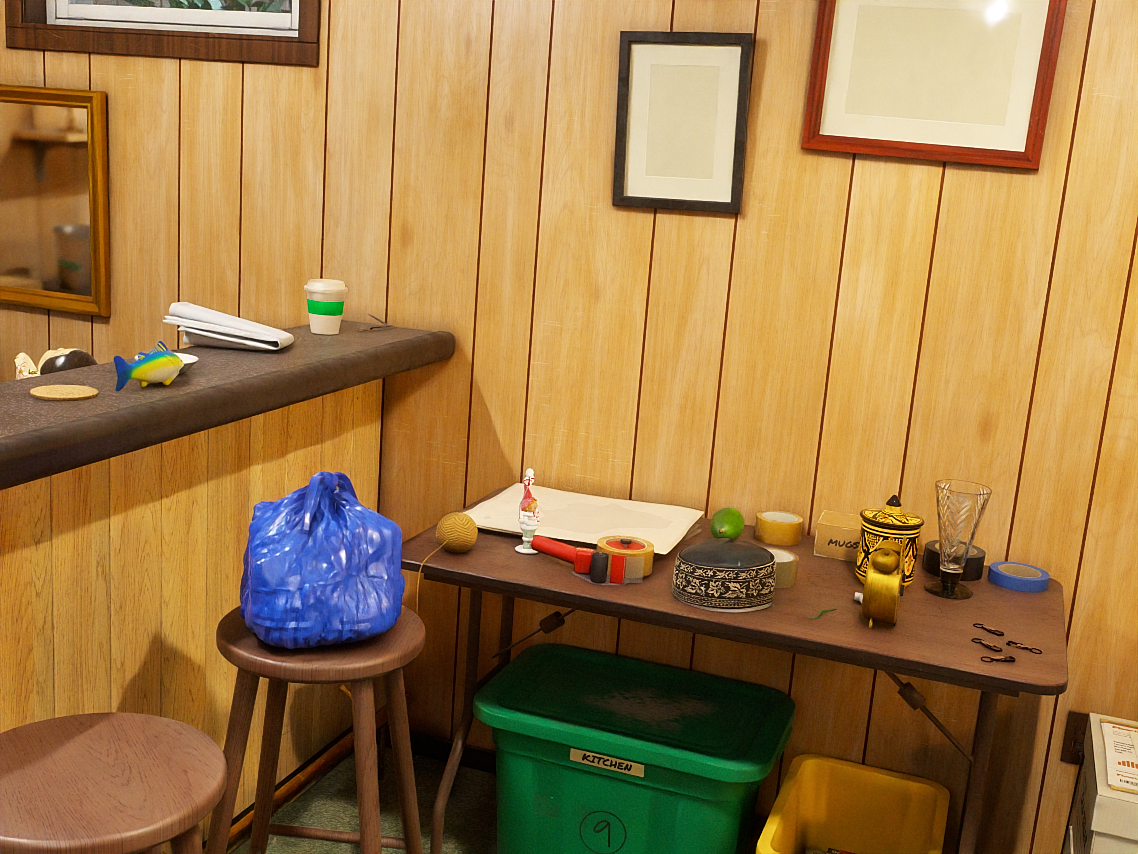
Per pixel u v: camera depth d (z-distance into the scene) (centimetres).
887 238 255.0
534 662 273.5
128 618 220.8
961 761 269.6
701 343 272.1
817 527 254.3
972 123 245.0
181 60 302.8
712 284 268.9
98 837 136.9
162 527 226.2
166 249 314.1
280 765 278.4
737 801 239.5
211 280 311.3
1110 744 233.9
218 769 153.1
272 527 192.8
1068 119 239.8
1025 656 209.9
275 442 257.5
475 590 253.4
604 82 268.8
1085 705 258.7
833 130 254.1
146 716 165.3
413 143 286.3
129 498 216.3
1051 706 261.0
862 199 255.3
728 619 216.4
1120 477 248.3
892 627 218.6
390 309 296.0
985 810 269.8
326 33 288.6
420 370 296.3
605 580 228.7
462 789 300.3
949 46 243.4
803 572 244.6
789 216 260.8
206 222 308.7
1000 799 268.2
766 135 259.4
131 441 185.8
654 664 276.3
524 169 278.5
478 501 275.9
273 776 219.8
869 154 251.1
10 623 193.8
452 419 295.8
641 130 266.9
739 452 273.7
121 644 220.0
